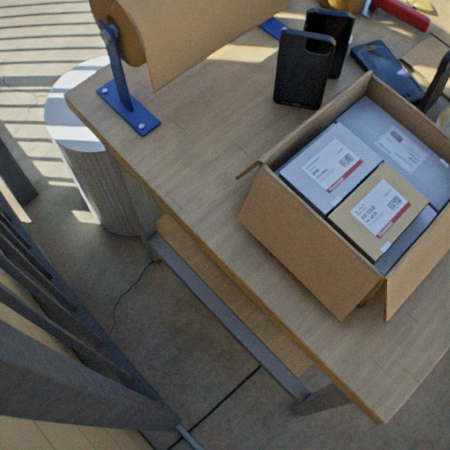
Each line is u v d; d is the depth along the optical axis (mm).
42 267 1240
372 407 595
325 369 631
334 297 605
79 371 445
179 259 1319
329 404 910
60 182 1646
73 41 1938
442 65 650
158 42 620
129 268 1519
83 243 1553
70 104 800
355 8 872
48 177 1655
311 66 704
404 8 843
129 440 1084
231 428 1322
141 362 1399
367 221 576
